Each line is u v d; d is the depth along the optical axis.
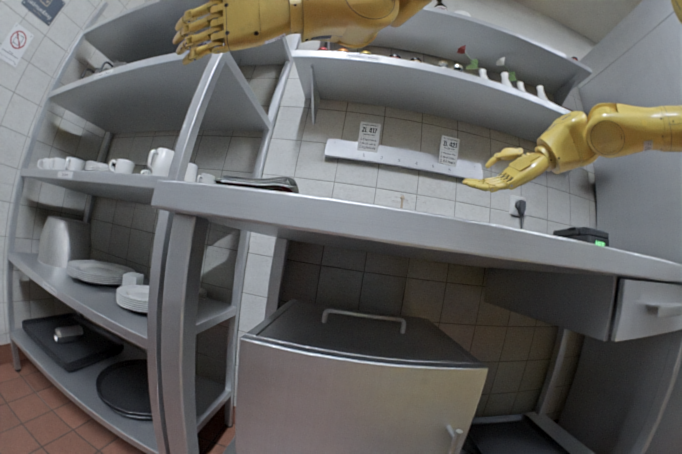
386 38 0.885
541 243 0.254
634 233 0.580
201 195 0.275
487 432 0.622
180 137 0.448
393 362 0.360
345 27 0.237
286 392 0.352
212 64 0.466
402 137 0.902
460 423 0.333
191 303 0.312
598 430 0.475
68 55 0.539
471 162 0.872
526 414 0.723
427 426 0.336
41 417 0.331
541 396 0.730
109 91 0.579
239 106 0.726
